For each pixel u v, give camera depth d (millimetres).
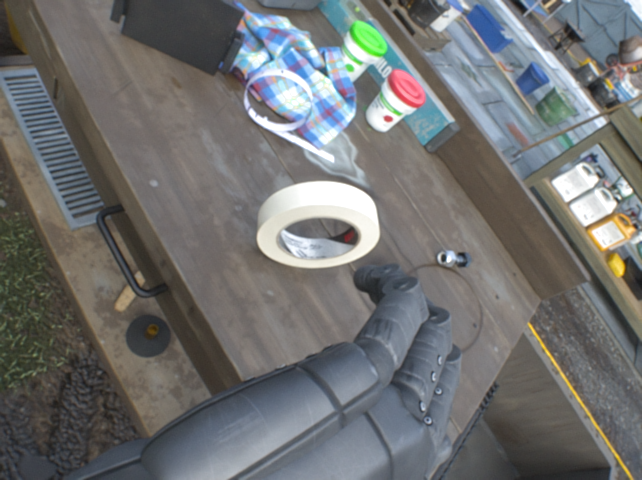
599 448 1962
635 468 2074
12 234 977
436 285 540
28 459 784
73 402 884
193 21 434
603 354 2489
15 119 919
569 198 2739
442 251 558
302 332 388
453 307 537
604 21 11157
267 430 91
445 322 150
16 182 910
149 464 85
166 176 388
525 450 2280
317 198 332
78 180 945
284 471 92
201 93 470
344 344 110
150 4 415
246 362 342
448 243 605
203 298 349
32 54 551
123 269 422
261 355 353
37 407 839
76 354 936
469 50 4034
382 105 612
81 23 419
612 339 2679
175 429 91
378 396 105
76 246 870
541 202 3050
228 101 489
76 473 84
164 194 377
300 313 397
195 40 453
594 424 2036
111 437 893
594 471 2003
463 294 564
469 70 3669
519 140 3482
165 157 398
